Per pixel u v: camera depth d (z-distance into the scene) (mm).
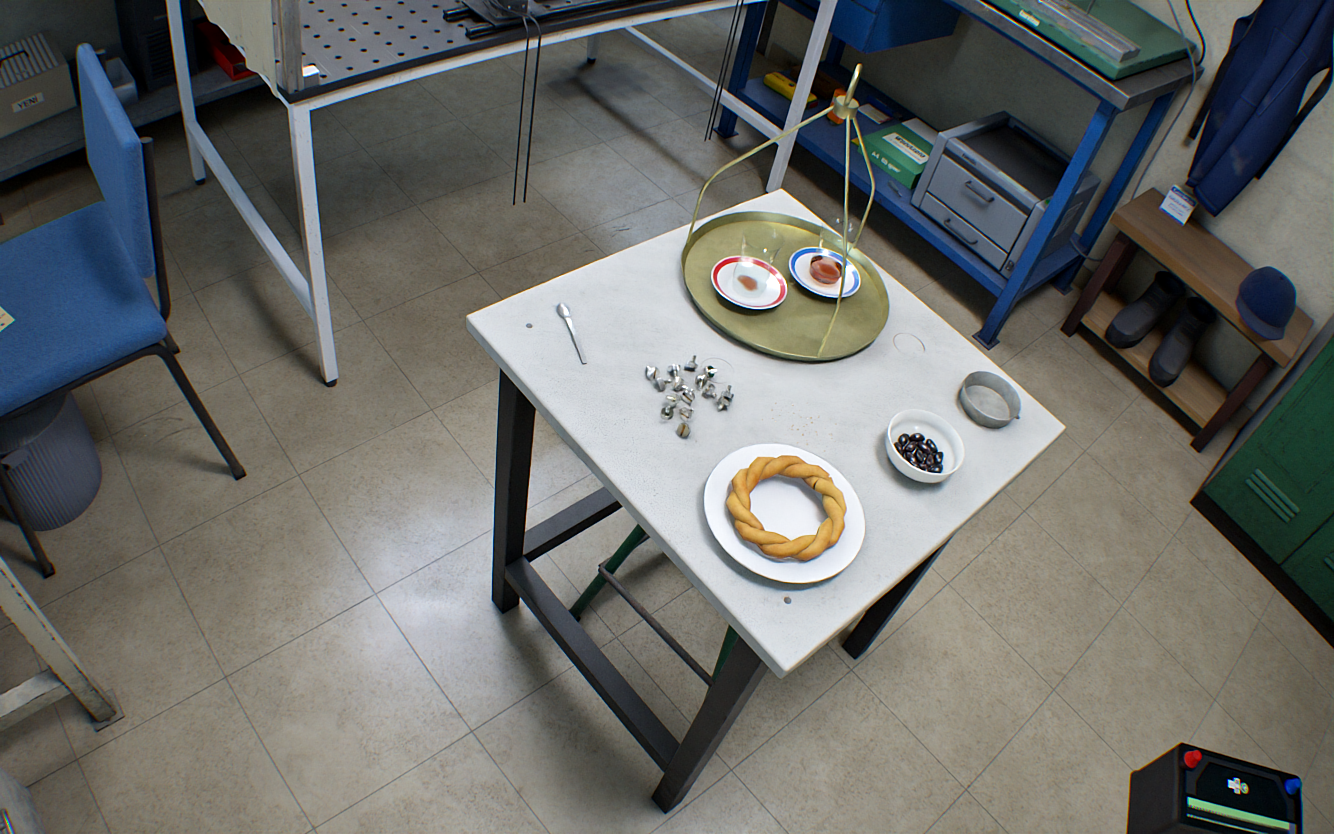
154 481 1709
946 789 1581
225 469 1763
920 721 1668
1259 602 1997
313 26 1533
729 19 3503
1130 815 1571
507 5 1566
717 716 1146
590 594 1602
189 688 1454
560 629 1482
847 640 1726
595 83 2969
